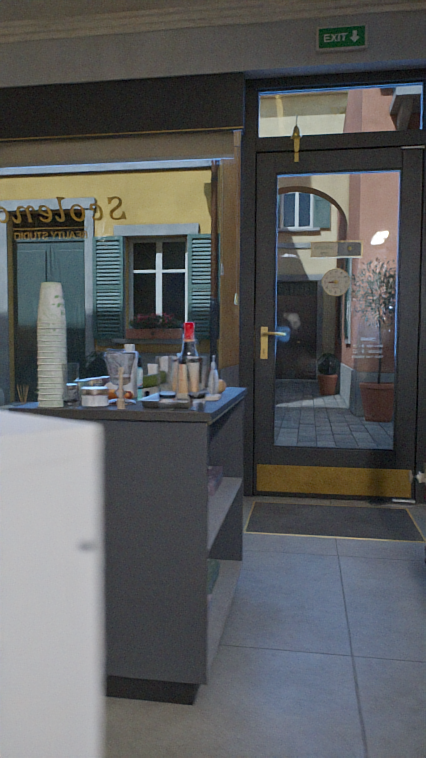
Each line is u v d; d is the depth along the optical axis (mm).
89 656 406
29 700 372
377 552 2797
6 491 354
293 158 3650
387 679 1733
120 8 3511
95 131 3715
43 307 1582
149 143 3748
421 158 3534
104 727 1509
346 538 2996
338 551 2808
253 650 1894
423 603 2246
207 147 3692
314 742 1457
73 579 393
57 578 384
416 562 2671
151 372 2330
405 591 2355
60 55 3704
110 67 3659
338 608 2199
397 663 1821
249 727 1512
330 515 3387
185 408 1584
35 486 369
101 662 1600
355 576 2505
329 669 1785
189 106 3614
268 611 2171
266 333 3674
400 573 2541
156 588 1563
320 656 1859
